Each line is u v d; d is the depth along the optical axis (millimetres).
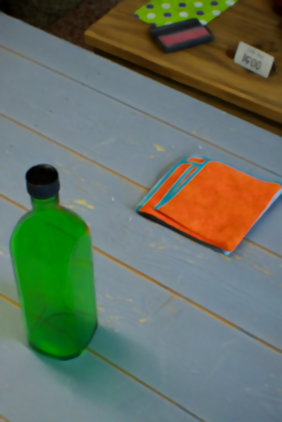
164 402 912
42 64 1331
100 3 2960
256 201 1094
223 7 1654
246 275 1032
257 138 1205
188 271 1038
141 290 1018
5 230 1088
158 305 1002
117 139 1207
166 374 936
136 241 1072
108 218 1101
